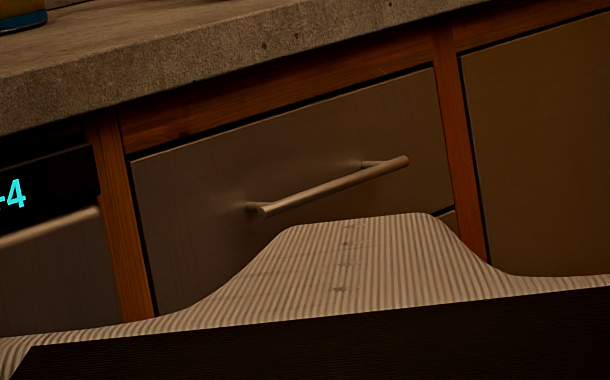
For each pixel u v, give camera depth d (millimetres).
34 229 1335
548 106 1860
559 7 1875
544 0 1855
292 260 107
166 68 1434
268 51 1518
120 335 86
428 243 107
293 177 1583
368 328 74
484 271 93
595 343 68
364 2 1606
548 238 1865
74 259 1361
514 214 1821
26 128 1333
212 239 1513
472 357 68
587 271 1919
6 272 1314
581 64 1903
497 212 1800
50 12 2028
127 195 1445
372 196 1660
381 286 91
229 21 1484
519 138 1824
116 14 1780
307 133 1595
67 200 1357
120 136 1441
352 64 1639
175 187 1480
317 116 1604
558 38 1871
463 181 1762
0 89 1314
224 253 1523
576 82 1897
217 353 73
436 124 1726
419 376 66
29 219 1358
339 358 70
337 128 1623
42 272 1338
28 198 1329
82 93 1371
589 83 1915
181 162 1485
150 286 1470
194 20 1517
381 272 97
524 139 1831
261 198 1554
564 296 75
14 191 1319
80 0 2103
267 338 74
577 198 1902
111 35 1513
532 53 1838
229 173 1525
